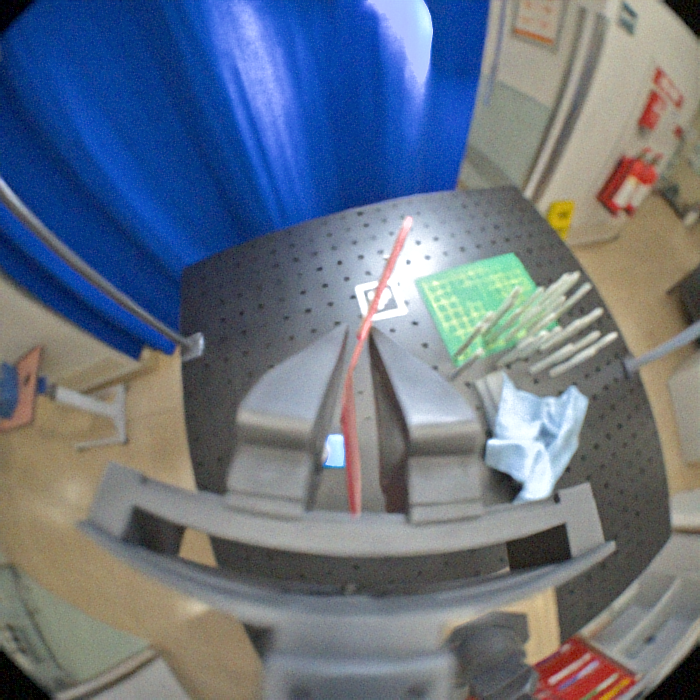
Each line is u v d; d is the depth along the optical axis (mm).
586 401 425
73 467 1199
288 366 85
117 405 1274
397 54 393
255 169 634
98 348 1049
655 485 302
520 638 223
